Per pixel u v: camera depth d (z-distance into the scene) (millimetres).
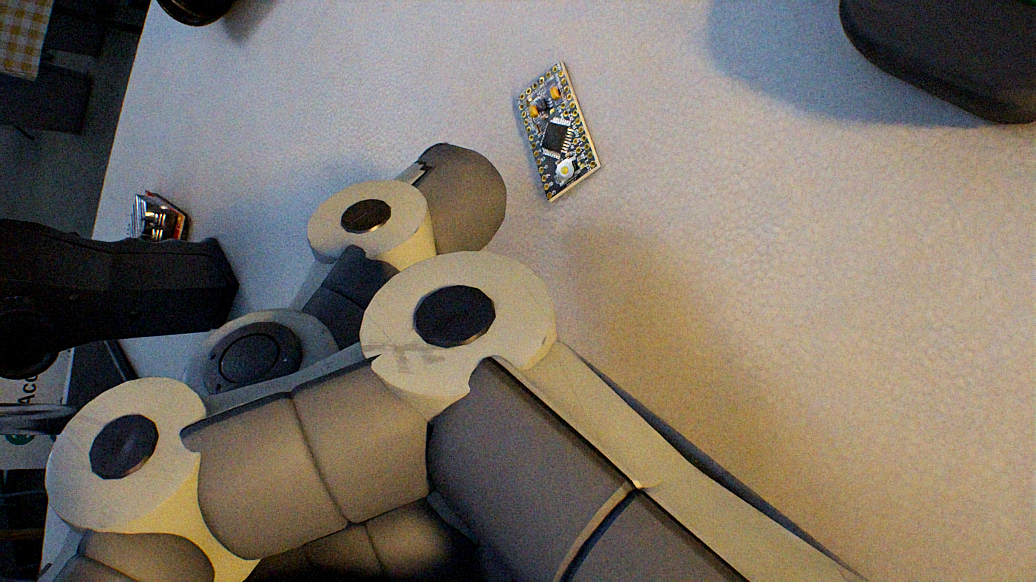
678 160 162
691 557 61
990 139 115
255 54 333
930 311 120
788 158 143
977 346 114
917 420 120
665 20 168
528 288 89
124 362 420
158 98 438
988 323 113
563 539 67
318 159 277
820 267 136
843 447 129
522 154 197
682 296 158
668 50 166
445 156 164
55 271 252
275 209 299
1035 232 109
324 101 279
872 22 116
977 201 116
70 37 3615
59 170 4197
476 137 212
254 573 94
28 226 264
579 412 77
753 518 67
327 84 279
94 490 75
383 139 246
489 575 99
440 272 93
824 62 139
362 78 260
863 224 131
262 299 299
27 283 238
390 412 81
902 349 123
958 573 111
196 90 387
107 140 3356
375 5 260
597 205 177
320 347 123
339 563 99
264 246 303
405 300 90
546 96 191
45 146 4697
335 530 86
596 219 177
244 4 352
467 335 84
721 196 153
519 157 198
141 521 73
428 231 150
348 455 80
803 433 135
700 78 159
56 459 79
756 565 62
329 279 136
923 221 123
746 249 148
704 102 158
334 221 151
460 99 219
